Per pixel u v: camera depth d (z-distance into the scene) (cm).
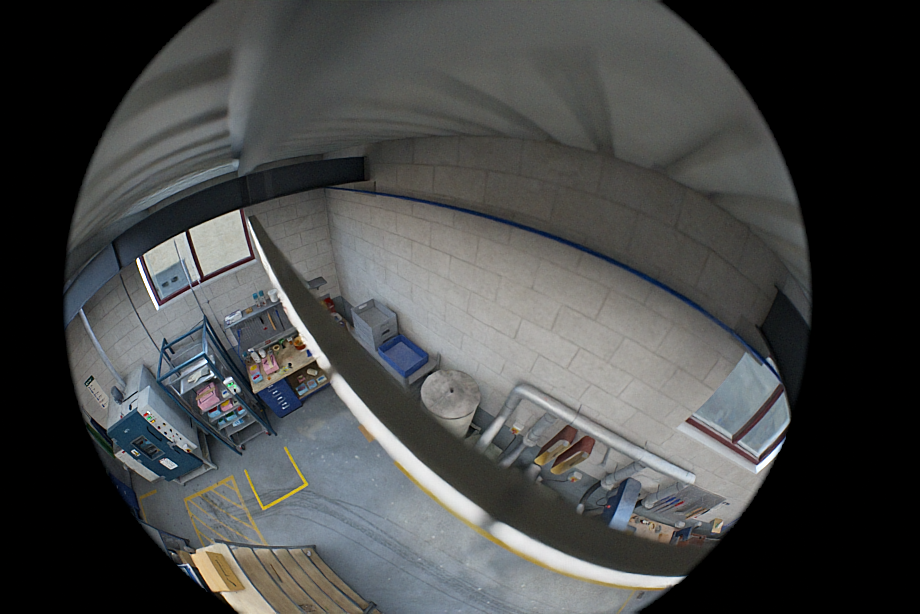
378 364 28.2
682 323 64.6
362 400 23.6
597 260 89.8
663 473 66.8
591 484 134.3
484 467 17.8
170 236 77.6
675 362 70.4
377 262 227.0
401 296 220.0
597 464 124.9
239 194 111.9
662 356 76.2
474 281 149.7
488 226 125.4
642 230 68.8
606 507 94.8
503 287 135.4
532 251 112.9
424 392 157.5
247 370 237.4
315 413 291.5
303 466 217.4
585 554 7.9
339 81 8.2
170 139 14.6
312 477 207.6
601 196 76.8
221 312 205.6
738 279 35.1
